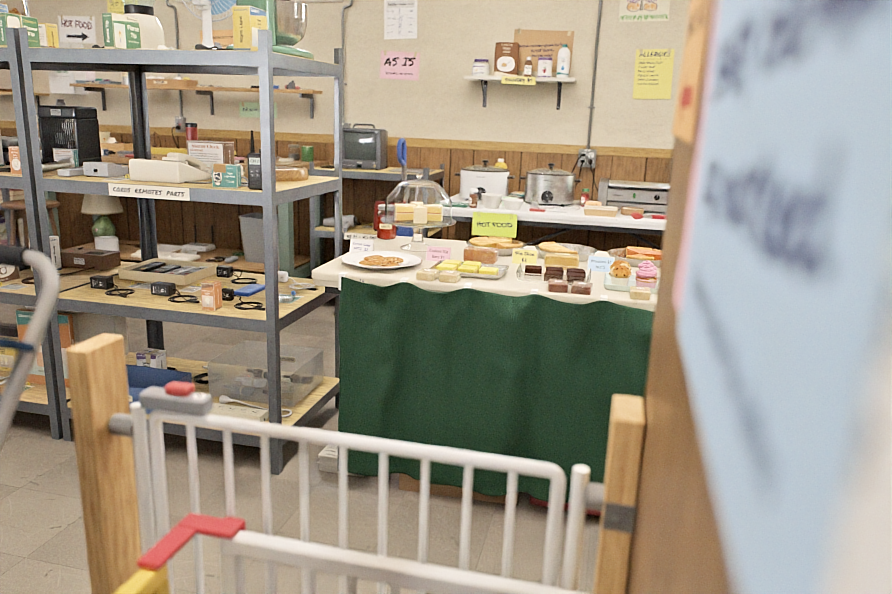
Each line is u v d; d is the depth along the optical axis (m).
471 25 4.373
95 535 1.194
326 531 2.158
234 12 2.155
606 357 2.074
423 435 2.277
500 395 2.157
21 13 4.966
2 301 2.587
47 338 2.578
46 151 2.829
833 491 0.189
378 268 2.286
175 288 2.612
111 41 2.275
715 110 0.500
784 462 0.239
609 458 0.944
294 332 4.057
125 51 2.234
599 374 2.103
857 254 0.188
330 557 1.051
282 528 2.165
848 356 0.187
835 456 0.190
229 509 1.163
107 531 1.197
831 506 0.189
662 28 4.122
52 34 2.851
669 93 4.190
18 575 1.910
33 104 2.359
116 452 1.201
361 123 4.404
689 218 0.618
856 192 0.193
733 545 0.306
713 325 0.418
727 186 0.415
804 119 0.255
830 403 0.198
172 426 2.537
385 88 4.594
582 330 2.058
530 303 2.086
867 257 0.180
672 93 4.192
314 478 2.464
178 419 1.140
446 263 2.326
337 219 2.838
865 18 0.199
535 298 2.082
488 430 2.204
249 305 2.506
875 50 0.189
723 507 0.336
